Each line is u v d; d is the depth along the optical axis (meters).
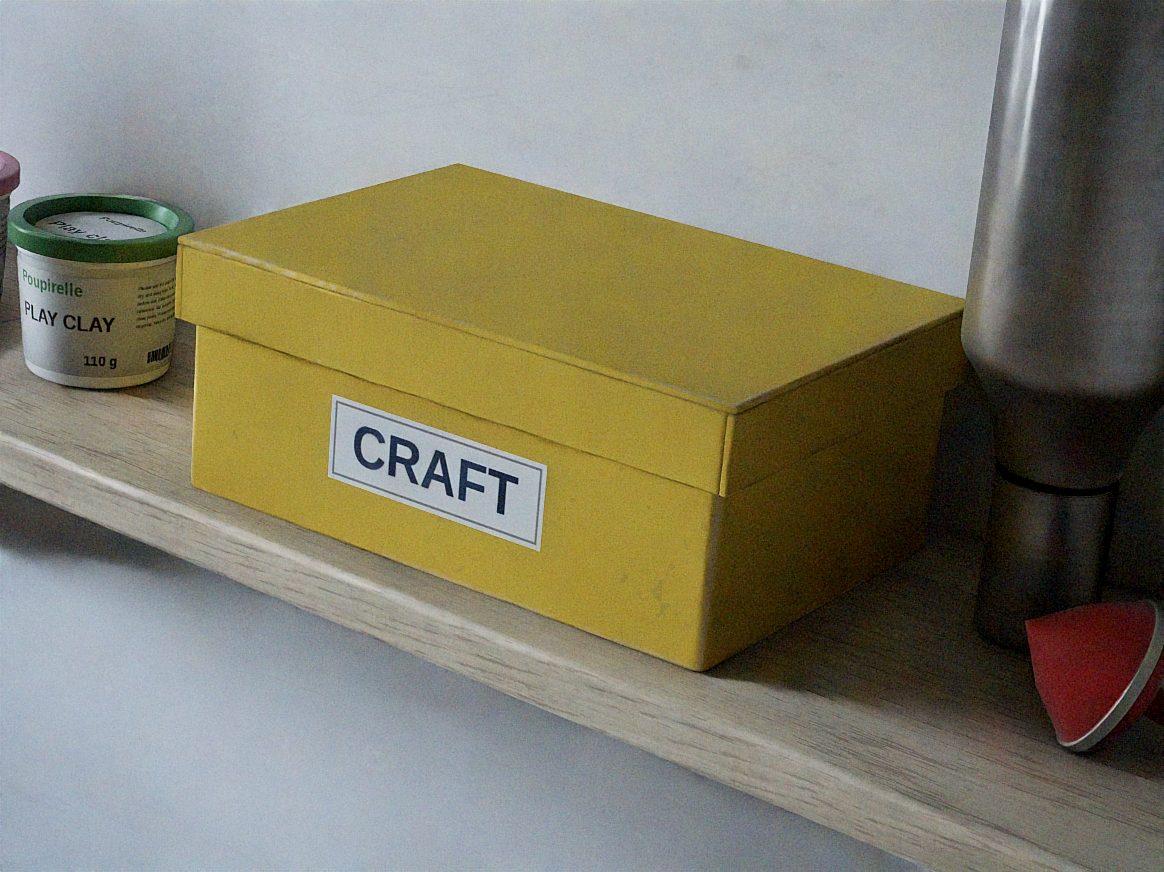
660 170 1.048
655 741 0.851
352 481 0.931
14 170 1.120
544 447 0.879
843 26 0.984
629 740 0.857
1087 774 0.822
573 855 1.158
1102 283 0.838
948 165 0.971
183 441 1.020
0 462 1.013
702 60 1.025
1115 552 0.966
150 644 1.292
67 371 1.059
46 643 1.339
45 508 1.316
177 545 0.964
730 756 0.834
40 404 1.044
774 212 1.021
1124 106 0.819
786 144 1.010
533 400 0.871
